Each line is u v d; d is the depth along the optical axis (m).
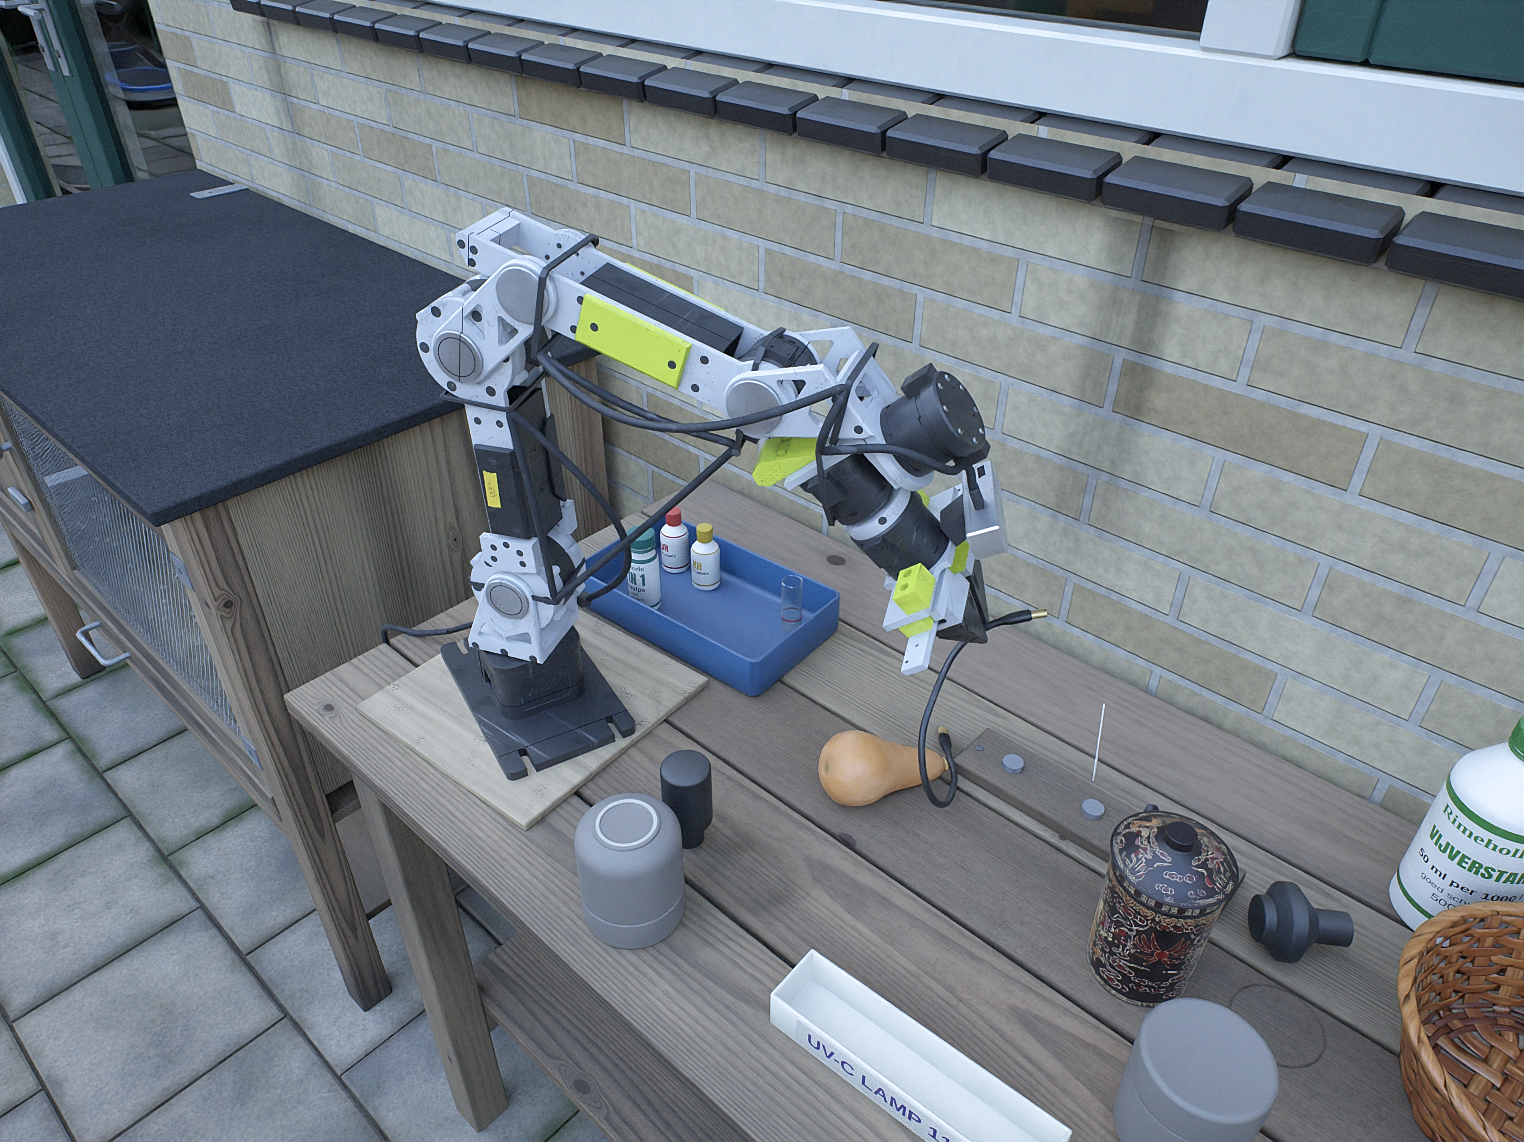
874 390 0.769
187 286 1.583
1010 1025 0.773
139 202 1.924
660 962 0.814
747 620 1.154
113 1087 1.551
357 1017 1.643
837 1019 0.773
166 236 1.770
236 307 1.516
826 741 1.009
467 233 0.750
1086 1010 0.789
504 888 0.869
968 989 0.796
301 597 1.266
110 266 1.651
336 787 1.424
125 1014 1.646
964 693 1.066
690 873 0.882
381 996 1.660
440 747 0.988
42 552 1.884
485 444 0.852
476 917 1.798
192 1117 1.516
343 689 1.066
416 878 1.188
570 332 0.767
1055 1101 0.727
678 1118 1.257
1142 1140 0.665
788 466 0.779
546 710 1.015
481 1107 1.475
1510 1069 0.744
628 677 1.069
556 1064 1.311
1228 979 0.804
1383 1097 0.730
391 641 1.130
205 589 1.172
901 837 0.915
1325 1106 0.725
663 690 1.054
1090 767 0.983
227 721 1.451
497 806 0.930
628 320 0.740
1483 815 0.757
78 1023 1.633
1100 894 0.789
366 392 1.295
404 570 1.363
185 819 1.966
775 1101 0.726
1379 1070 0.746
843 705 1.050
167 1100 1.544
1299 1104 0.726
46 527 1.746
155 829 1.947
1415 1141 0.706
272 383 1.314
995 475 0.819
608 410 0.725
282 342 1.416
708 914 0.850
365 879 1.686
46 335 1.432
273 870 1.871
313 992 1.678
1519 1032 0.767
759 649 1.114
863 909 0.854
